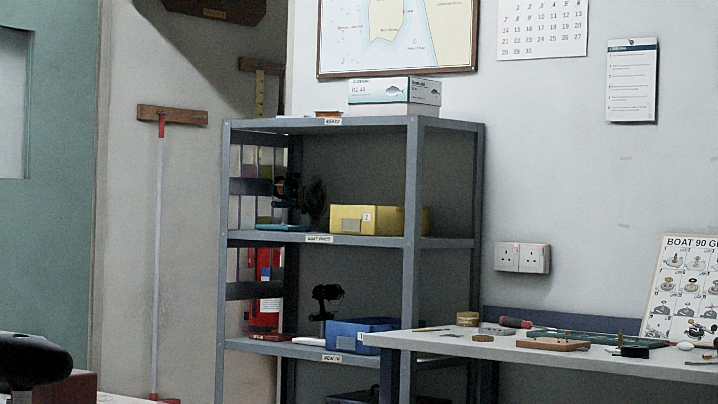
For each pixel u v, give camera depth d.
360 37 4.166
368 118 3.713
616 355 3.048
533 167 3.776
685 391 3.471
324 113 3.944
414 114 3.749
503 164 3.840
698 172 3.460
